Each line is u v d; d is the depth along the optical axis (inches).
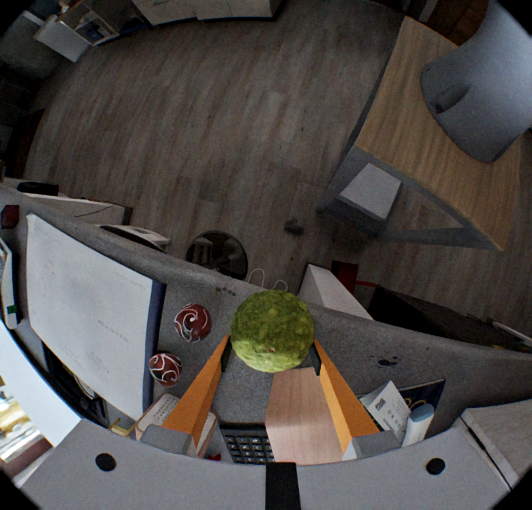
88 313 12.31
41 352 15.09
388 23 38.72
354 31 41.42
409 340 9.65
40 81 65.25
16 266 14.87
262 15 40.57
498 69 3.95
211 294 10.93
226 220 51.07
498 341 18.04
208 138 50.34
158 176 53.02
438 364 9.35
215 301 10.93
